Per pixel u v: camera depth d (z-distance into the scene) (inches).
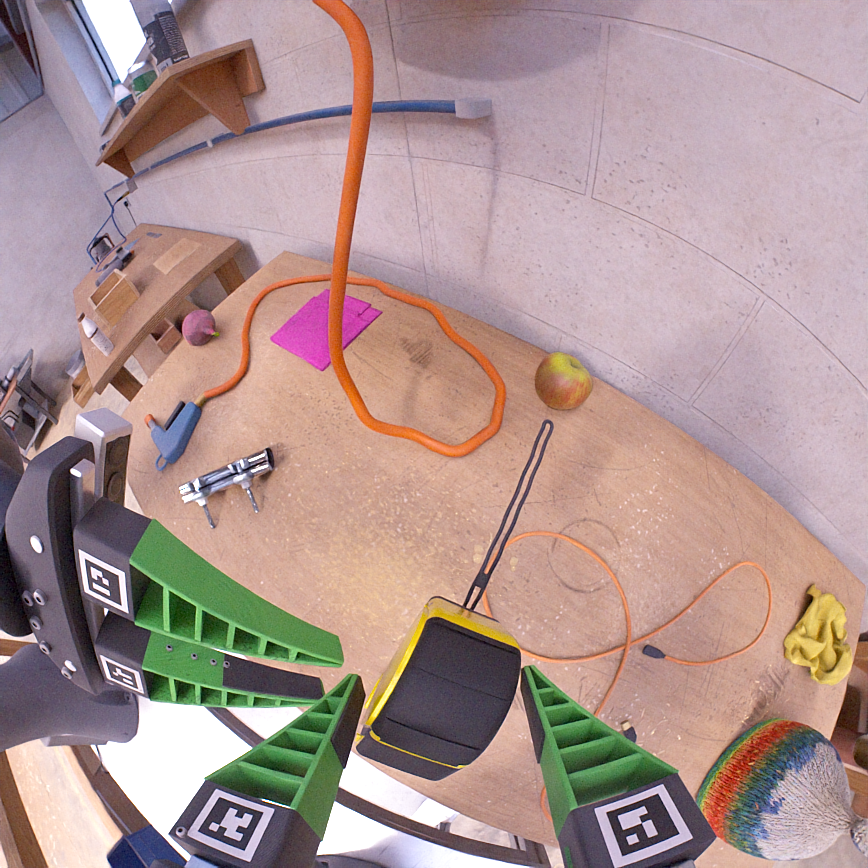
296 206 24.04
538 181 12.72
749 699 9.15
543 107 9.18
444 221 18.15
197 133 19.84
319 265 26.50
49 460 2.14
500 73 8.49
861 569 9.93
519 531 15.74
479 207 15.97
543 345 21.71
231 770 2.10
